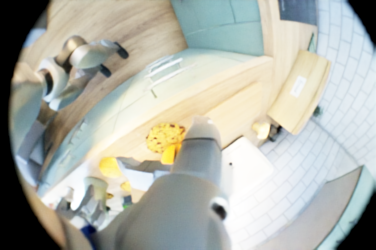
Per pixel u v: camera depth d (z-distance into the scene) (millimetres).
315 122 582
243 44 327
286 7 132
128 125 210
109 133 253
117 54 665
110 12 402
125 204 333
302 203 305
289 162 510
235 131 368
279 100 356
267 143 660
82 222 56
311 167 411
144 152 246
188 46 810
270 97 347
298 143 557
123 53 666
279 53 235
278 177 483
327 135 462
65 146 427
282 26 176
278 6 131
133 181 84
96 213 110
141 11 525
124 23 529
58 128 607
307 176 392
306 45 267
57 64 115
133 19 543
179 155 80
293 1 117
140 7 496
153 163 95
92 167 193
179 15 564
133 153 232
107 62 657
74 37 128
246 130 405
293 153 533
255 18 205
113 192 304
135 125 200
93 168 197
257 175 280
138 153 239
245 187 272
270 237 256
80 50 161
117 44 587
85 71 383
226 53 405
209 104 243
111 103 464
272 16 151
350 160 232
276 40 202
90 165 187
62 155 345
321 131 510
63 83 160
